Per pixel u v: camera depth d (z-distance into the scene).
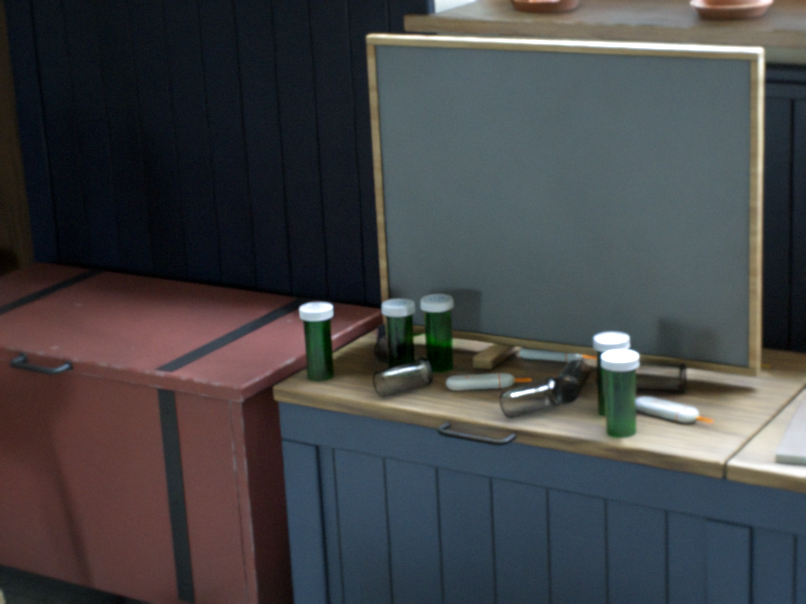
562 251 2.504
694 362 2.448
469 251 2.579
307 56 2.865
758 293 2.375
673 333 2.455
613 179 2.432
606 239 2.464
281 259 3.012
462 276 2.598
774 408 2.347
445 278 2.613
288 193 2.964
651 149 2.392
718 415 2.334
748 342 2.404
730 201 2.357
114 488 2.776
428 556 2.495
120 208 3.171
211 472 2.657
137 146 3.109
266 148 2.961
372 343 2.687
